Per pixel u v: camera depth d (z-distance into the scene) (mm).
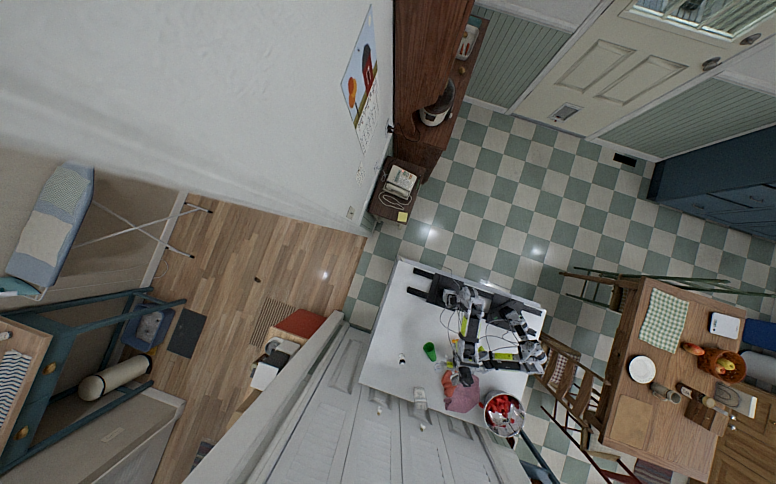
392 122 1252
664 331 1332
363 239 2138
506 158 2185
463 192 2165
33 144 132
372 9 526
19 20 118
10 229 1262
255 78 274
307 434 919
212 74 223
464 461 1049
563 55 1514
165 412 1899
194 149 218
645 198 2146
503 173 2175
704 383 1312
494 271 2111
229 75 240
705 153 1804
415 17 652
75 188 1293
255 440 744
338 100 512
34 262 1264
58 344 1316
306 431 932
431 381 1218
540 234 2130
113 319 1556
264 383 1233
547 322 2071
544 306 2081
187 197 2183
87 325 1432
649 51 1332
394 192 1333
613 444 1292
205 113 229
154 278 2129
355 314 2090
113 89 160
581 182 2163
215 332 2088
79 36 138
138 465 1774
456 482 932
